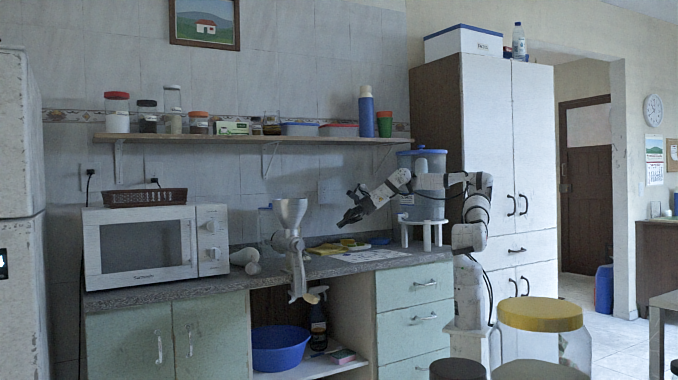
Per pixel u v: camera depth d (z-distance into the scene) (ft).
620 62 11.945
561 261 18.172
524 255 7.907
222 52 6.598
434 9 8.579
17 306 3.565
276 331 6.683
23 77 3.579
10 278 3.541
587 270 17.249
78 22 5.685
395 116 8.142
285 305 7.096
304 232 7.271
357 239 7.687
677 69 13.270
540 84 8.091
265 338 6.618
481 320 4.741
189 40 6.309
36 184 4.139
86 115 5.742
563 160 17.930
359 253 6.699
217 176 6.577
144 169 6.089
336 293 6.945
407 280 6.386
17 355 3.565
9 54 3.526
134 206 5.000
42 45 5.495
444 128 7.527
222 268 5.255
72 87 5.661
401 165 8.216
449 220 7.516
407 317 6.392
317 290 6.896
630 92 11.980
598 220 16.837
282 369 5.922
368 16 7.844
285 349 5.802
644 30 12.332
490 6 9.326
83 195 5.733
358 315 6.423
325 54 7.434
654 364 3.125
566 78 17.656
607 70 16.268
